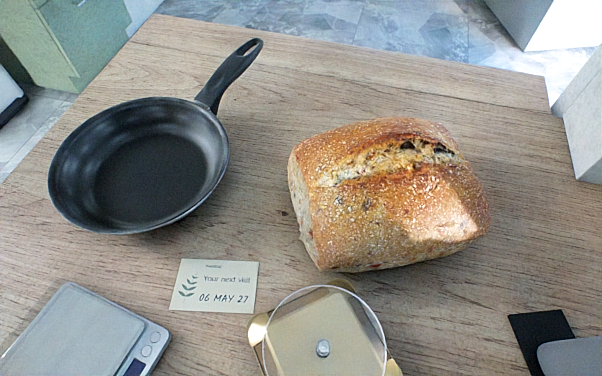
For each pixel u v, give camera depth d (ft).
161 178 1.413
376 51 1.916
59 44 4.561
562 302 1.168
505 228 1.320
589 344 0.890
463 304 1.161
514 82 1.783
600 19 5.623
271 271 1.219
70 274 1.207
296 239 1.287
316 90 1.737
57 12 4.430
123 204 1.345
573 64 5.790
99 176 1.418
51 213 1.339
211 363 1.057
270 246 1.271
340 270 1.116
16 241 1.273
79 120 1.610
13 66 5.159
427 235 1.053
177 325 1.117
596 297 1.178
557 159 1.507
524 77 1.805
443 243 1.086
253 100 1.693
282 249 1.265
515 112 1.663
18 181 1.419
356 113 1.650
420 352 1.079
